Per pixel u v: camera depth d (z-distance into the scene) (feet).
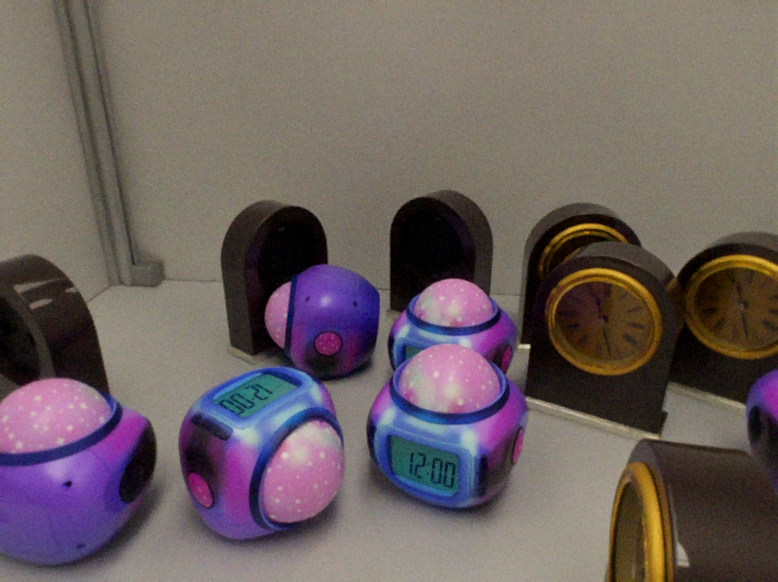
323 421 1.254
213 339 2.108
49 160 2.156
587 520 1.314
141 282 2.547
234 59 2.231
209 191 2.447
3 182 1.946
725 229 2.249
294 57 2.201
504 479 1.259
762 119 2.087
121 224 2.455
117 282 2.559
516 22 2.065
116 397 1.771
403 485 1.317
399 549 1.242
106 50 2.277
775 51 2.002
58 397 1.148
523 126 2.195
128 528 1.298
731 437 1.582
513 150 2.233
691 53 2.035
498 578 1.174
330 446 1.208
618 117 2.143
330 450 1.203
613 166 2.211
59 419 1.124
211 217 2.491
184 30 2.213
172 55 2.253
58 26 2.171
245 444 1.136
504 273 2.427
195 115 2.332
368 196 2.372
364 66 2.183
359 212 2.402
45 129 2.128
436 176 2.307
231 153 2.373
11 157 1.975
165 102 2.327
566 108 2.153
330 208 2.411
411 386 1.267
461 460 1.201
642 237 2.300
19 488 1.073
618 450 1.535
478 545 1.251
